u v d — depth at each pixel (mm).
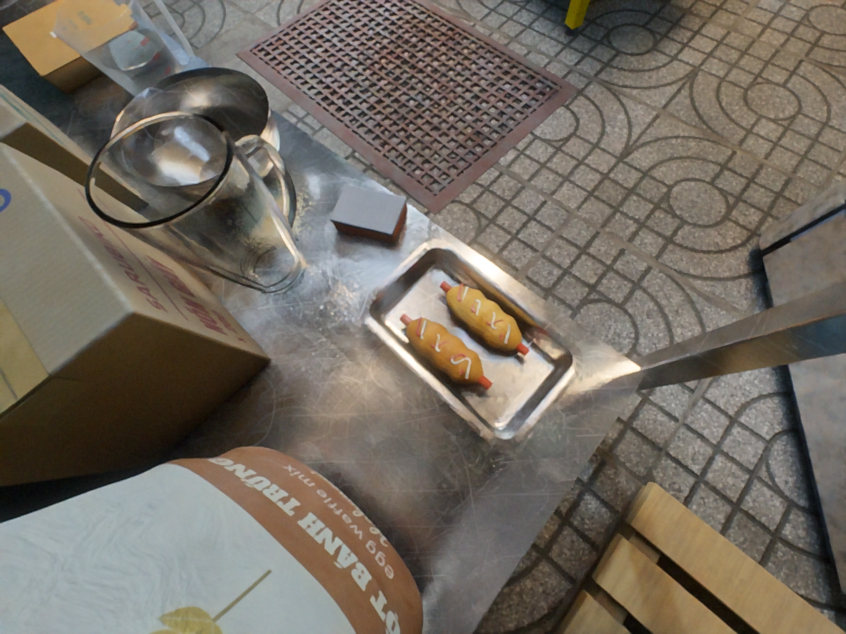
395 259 481
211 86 516
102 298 254
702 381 599
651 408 587
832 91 811
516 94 842
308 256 489
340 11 983
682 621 435
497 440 357
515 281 462
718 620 434
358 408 413
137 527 171
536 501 372
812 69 838
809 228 563
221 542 197
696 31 901
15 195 291
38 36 629
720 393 591
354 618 211
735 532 521
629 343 627
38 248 271
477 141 796
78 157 434
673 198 729
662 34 903
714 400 587
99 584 143
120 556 155
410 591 290
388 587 267
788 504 531
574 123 812
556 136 801
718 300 648
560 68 876
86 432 289
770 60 854
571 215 726
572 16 873
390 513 374
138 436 342
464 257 432
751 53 865
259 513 234
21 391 231
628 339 630
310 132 838
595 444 389
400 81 875
